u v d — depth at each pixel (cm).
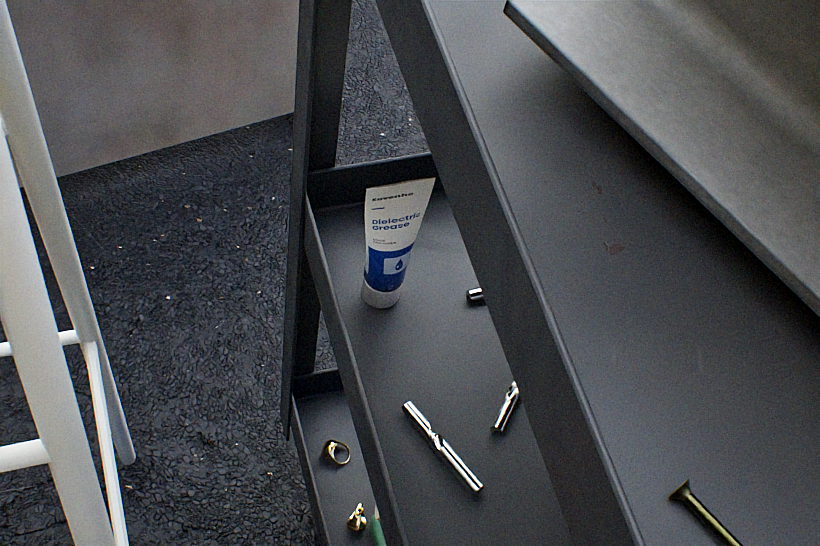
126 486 114.3
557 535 67.1
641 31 42.6
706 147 39.9
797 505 36.1
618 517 30.8
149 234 130.8
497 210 36.0
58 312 123.9
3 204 31.5
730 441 37.1
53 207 56.4
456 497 67.5
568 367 32.7
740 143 40.3
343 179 75.3
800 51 40.0
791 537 35.5
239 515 114.2
